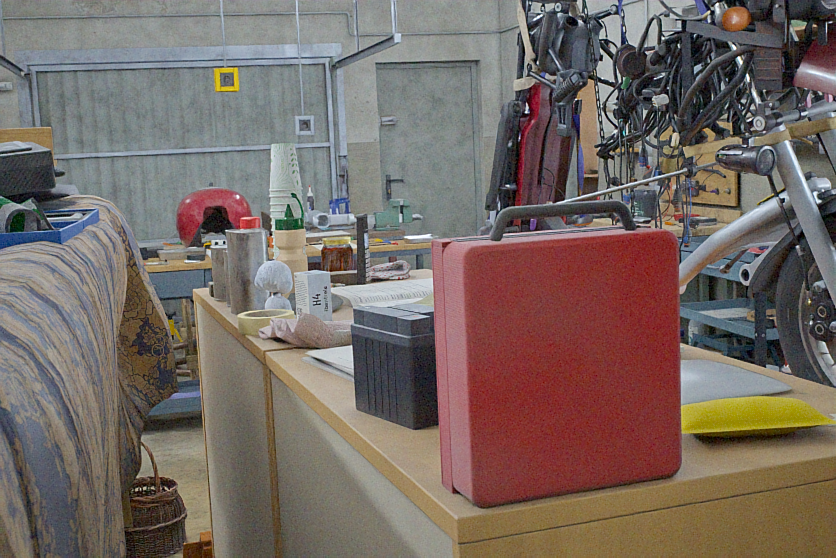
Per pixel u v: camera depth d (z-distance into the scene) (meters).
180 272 5.272
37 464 0.717
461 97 9.252
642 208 6.119
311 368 1.635
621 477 1.029
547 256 0.978
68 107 8.348
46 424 0.769
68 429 0.837
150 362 2.175
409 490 1.092
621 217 1.023
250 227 2.127
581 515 1.007
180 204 6.615
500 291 0.966
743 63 2.673
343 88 8.837
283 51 8.686
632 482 1.035
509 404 0.982
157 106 8.509
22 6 8.179
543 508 0.993
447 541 1.007
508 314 0.971
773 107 2.563
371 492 1.245
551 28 3.458
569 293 0.989
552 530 0.999
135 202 8.551
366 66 8.866
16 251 1.381
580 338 0.998
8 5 8.155
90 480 0.893
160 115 8.522
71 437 0.837
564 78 3.408
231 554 2.398
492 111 9.170
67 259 1.417
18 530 0.584
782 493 1.080
